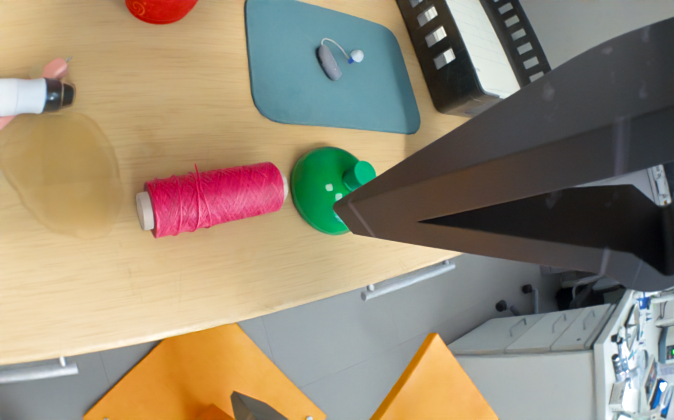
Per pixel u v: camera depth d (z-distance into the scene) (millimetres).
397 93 304
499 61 443
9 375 169
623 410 838
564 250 62
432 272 447
